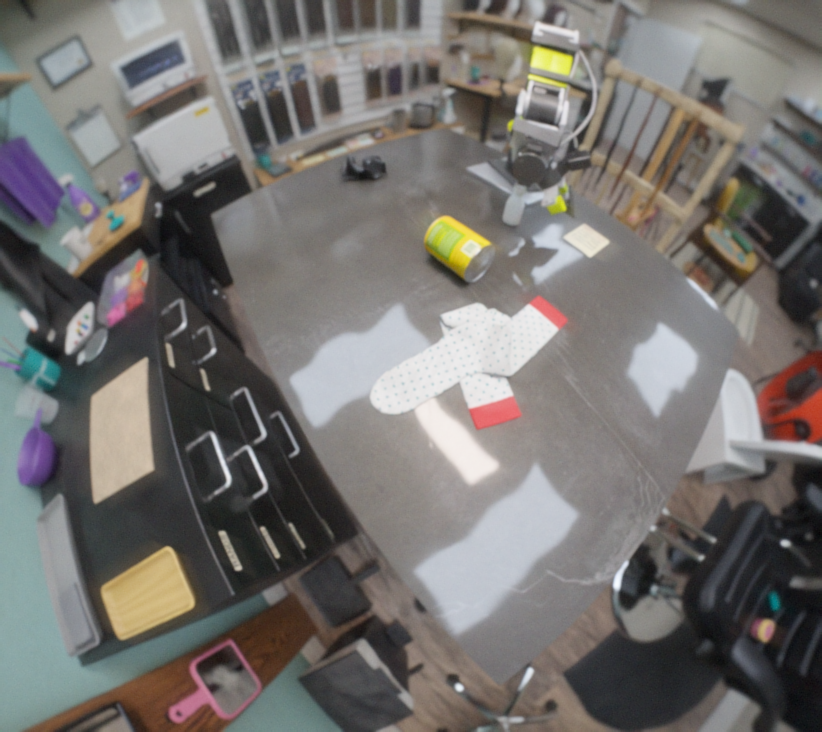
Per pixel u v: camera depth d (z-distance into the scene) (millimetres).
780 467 1019
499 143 2256
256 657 478
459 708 668
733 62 1095
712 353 423
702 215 2343
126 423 318
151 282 466
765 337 1511
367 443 355
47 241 436
